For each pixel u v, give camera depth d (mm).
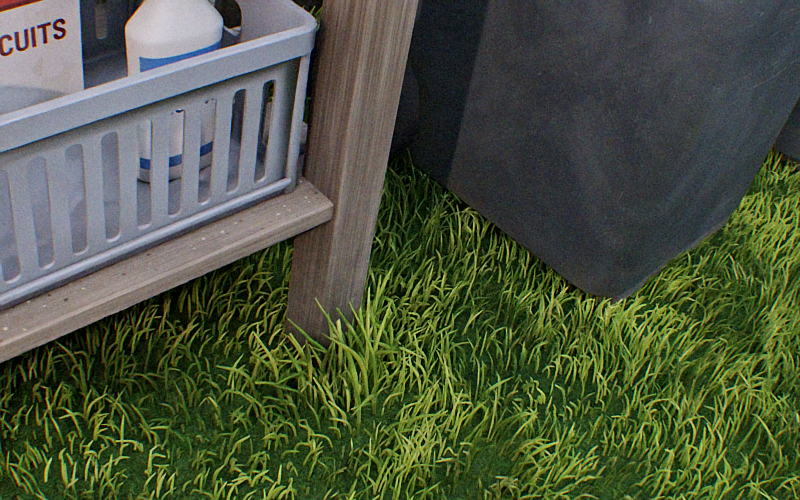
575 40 940
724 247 1257
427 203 1217
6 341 636
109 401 861
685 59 855
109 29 909
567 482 913
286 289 1054
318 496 854
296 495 850
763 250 1254
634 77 905
